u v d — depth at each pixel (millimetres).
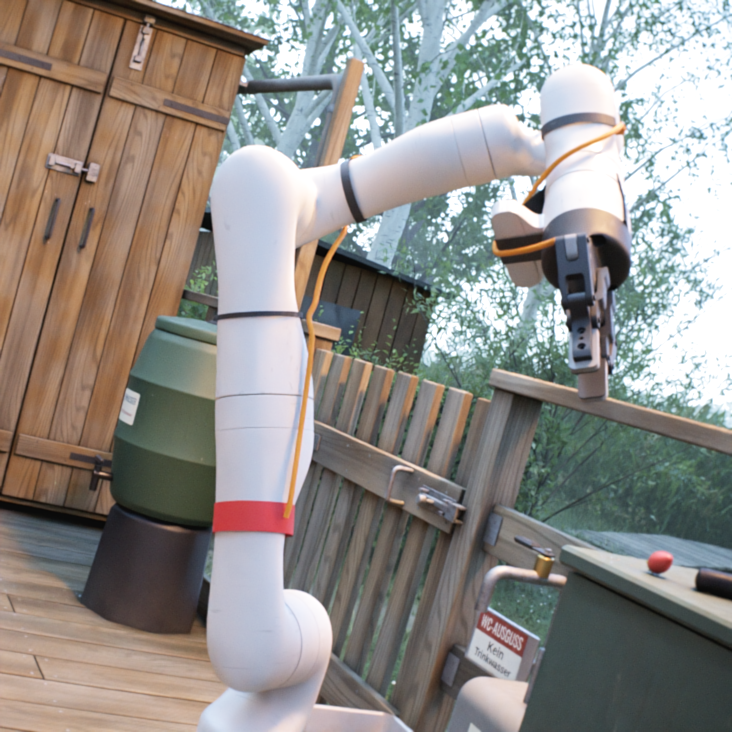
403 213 13083
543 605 7616
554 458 7714
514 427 2092
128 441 3027
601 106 999
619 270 922
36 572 3307
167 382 2983
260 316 1066
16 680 2409
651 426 1699
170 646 2951
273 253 1071
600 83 1011
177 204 3977
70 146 3827
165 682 2660
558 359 8142
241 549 1041
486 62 19745
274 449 1048
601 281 882
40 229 3833
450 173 1065
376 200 1116
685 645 966
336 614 2559
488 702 1495
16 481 3923
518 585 8249
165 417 2980
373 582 2441
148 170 3927
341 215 1138
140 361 3077
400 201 1107
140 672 2684
